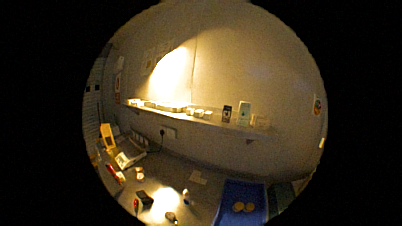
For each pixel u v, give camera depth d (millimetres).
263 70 375
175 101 614
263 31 288
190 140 644
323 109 211
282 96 366
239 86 447
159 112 438
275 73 351
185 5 357
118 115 1223
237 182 466
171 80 588
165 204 284
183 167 614
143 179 386
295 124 357
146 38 594
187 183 471
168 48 533
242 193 388
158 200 295
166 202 299
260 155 483
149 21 528
